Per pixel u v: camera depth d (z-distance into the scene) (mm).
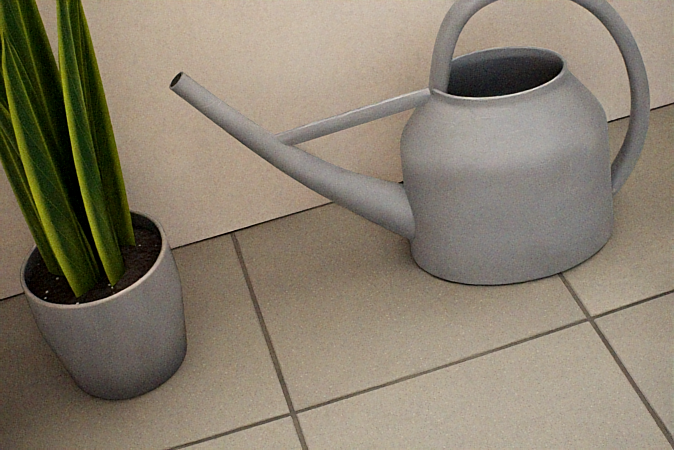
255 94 1233
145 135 1226
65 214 1023
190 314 1219
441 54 1080
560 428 1013
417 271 1215
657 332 1085
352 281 1219
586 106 1108
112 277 1074
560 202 1122
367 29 1224
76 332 1059
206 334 1190
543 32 1281
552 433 1010
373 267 1231
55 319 1057
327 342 1152
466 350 1111
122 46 1162
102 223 1041
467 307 1158
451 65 1140
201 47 1186
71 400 1143
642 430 994
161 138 1233
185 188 1275
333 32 1216
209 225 1310
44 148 975
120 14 1142
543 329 1116
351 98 1266
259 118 1250
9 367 1197
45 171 986
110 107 1197
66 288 1086
